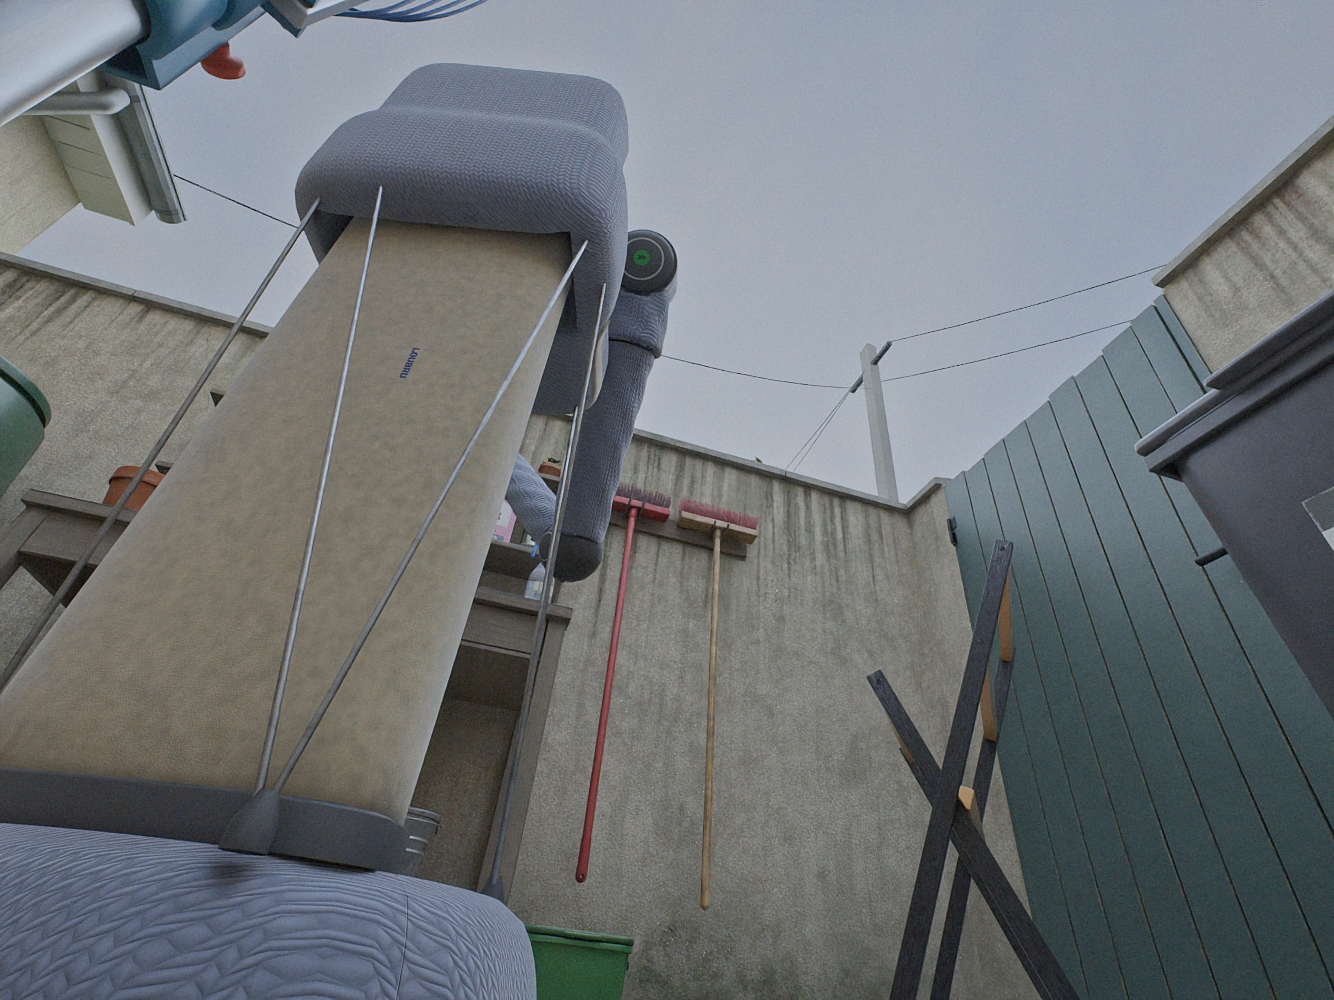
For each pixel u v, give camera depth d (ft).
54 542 4.579
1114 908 5.205
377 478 2.018
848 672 7.768
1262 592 3.003
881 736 7.420
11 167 8.961
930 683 8.030
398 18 2.137
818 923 6.125
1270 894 4.283
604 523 4.065
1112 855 5.322
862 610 8.353
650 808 6.254
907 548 9.209
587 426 3.984
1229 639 4.888
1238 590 4.915
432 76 3.456
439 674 1.854
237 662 1.646
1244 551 3.097
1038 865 5.945
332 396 2.213
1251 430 3.181
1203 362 5.688
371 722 1.625
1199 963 4.567
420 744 1.757
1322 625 2.752
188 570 1.796
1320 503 2.850
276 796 1.376
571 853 5.844
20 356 6.948
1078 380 6.979
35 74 1.052
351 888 1.409
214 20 1.398
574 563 3.938
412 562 1.882
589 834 5.554
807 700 7.398
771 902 6.105
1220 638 4.949
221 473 2.007
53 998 1.090
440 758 5.961
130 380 7.154
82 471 6.464
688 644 7.353
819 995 5.802
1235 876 4.489
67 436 6.615
